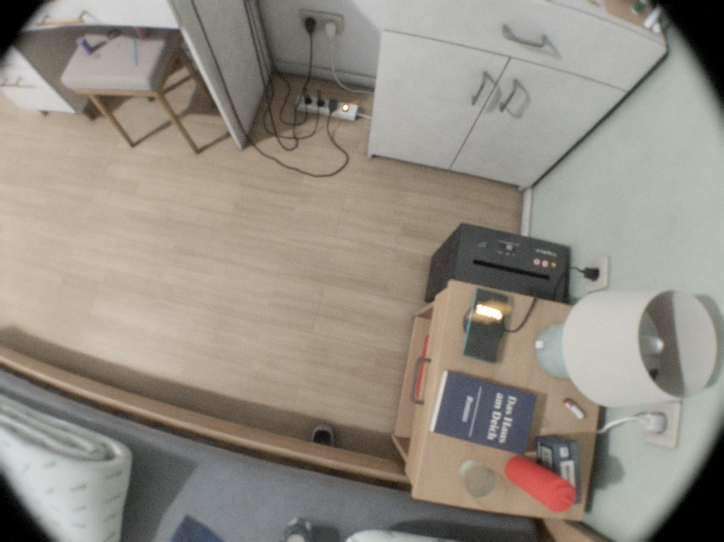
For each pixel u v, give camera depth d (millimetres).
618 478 621
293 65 1507
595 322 505
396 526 701
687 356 484
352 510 712
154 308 1287
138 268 1324
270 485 726
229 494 708
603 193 900
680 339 506
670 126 671
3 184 1411
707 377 414
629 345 434
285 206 1397
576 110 926
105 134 1474
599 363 484
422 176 1439
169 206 1390
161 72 1055
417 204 1408
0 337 1241
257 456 1167
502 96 954
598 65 767
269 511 700
